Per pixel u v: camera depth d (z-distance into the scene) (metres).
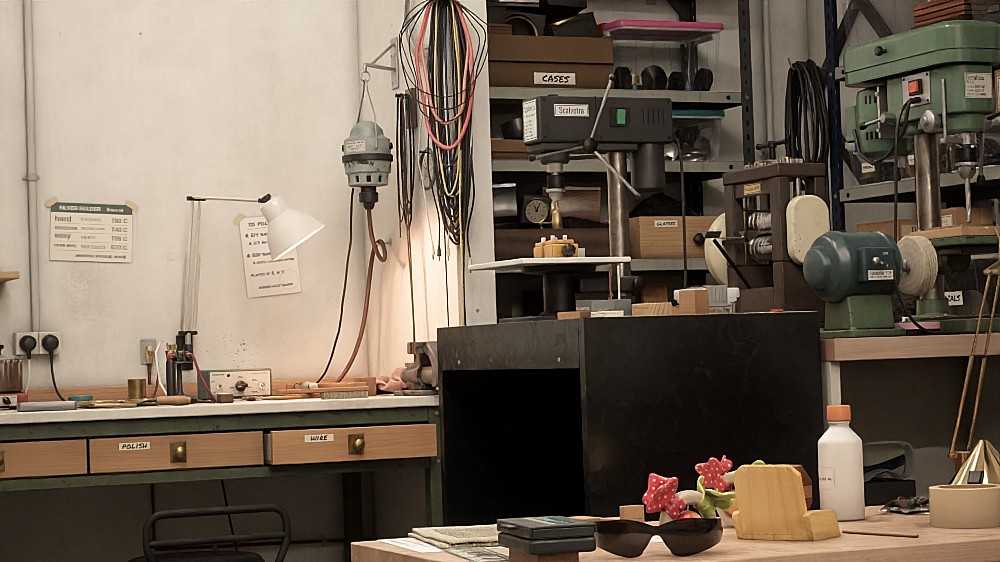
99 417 4.770
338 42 5.766
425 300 5.357
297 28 5.722
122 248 5.504
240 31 5.659
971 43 3.891
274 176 5.678
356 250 5.760
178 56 5.589
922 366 4.167
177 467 4.851
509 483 4.077
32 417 4.711
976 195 5.573
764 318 3.593
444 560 2.426
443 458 4.033
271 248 5.191
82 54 5.489
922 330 3.720
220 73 5.632
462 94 5.096
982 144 4.021
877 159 4.217
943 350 3.698
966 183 3.941
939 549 2.444
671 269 5.743
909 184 5.186
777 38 6.311
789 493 2.512
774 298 3.918
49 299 5.427
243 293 5.630
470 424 4.051
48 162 5.442
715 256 4.074
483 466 4.058
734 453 3.558
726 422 3.555
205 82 5.615
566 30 5.716
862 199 5.535
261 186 5.662
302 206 5.705
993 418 4.116
